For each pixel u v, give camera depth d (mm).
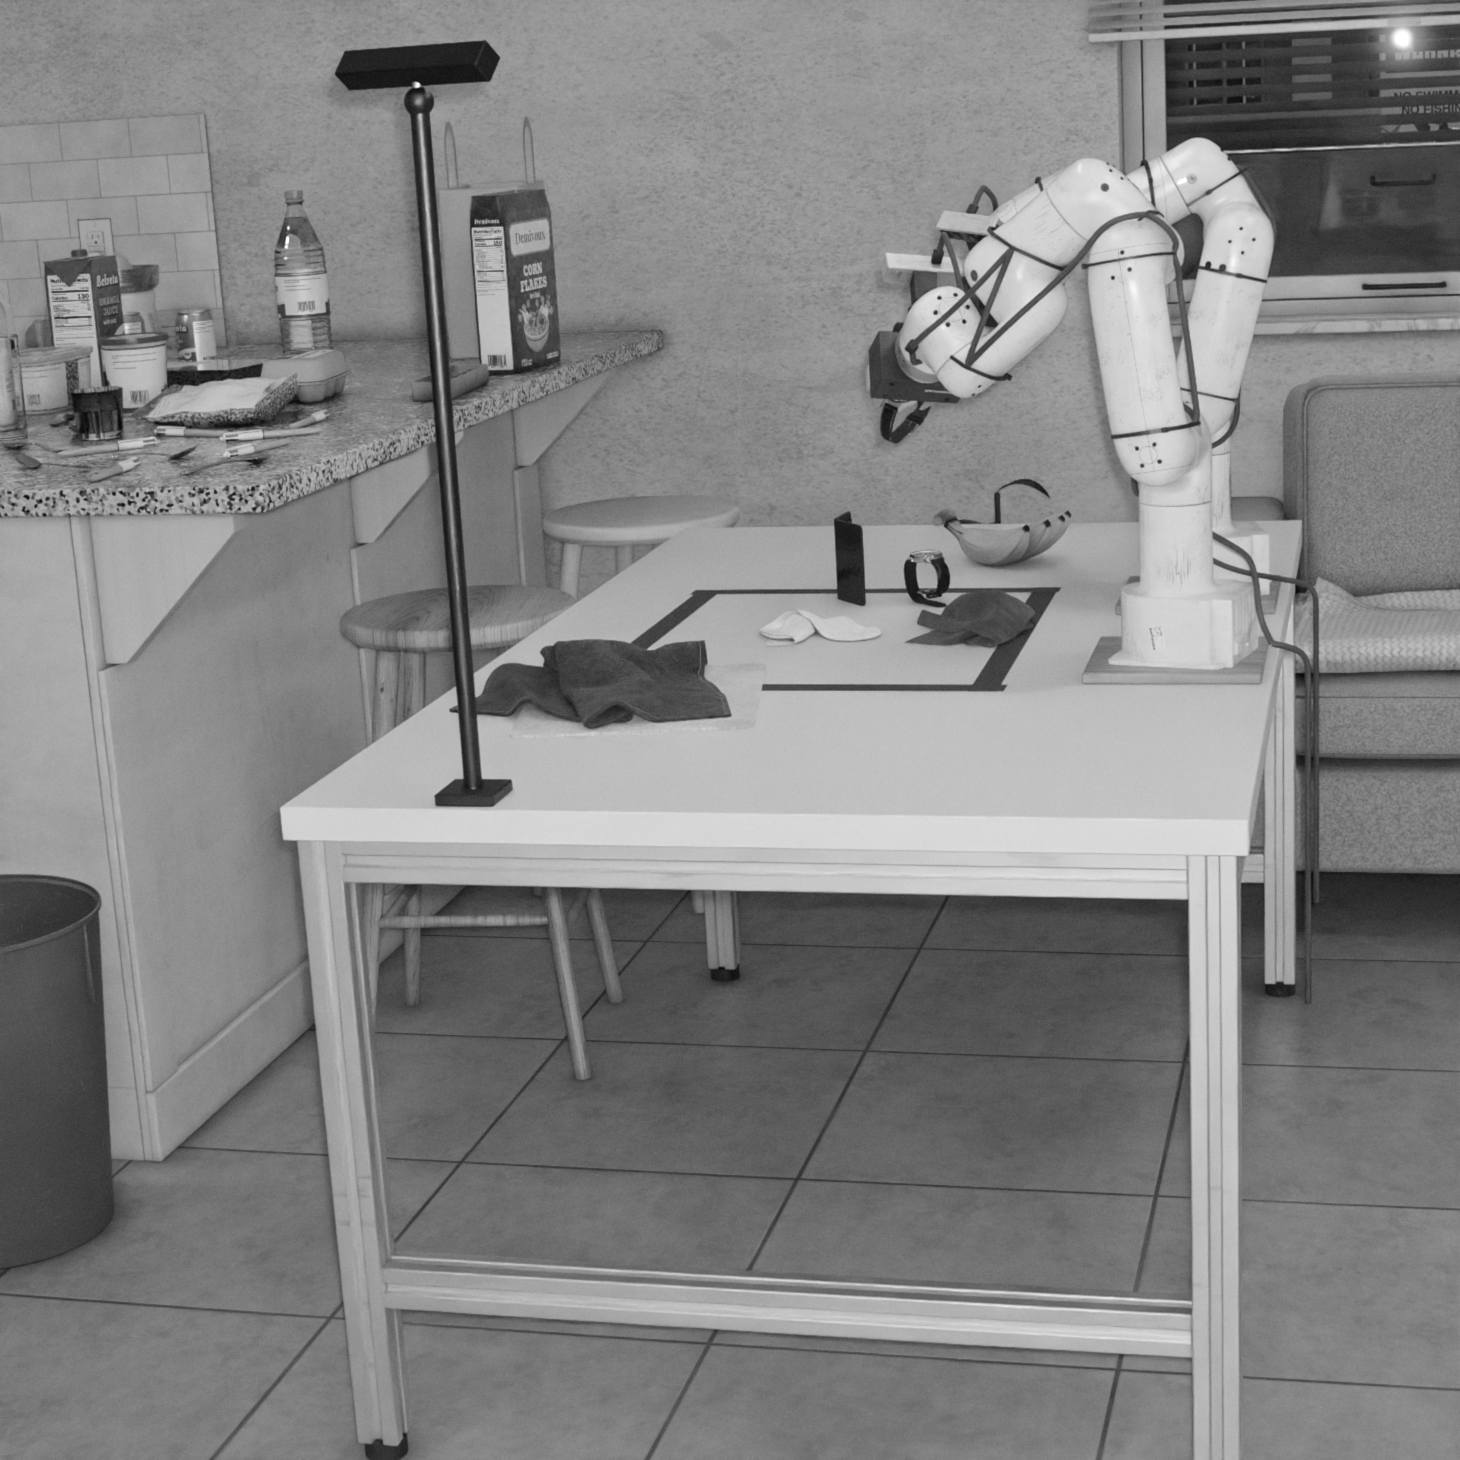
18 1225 3221
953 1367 2857
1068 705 2777
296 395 4124
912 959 4182
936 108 4765
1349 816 4054
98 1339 3031
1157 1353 2484
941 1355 2886
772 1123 3557
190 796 3647
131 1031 3500
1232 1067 2396
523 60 4927
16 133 5206
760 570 3636
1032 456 4881
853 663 3031
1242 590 2881
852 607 3349
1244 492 4803
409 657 3881
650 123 4899
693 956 4255
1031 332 2863
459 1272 2645
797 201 4869
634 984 4138
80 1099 3250
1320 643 4009
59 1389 2915
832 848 2425
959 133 4767
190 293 5201
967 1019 3904
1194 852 2345
